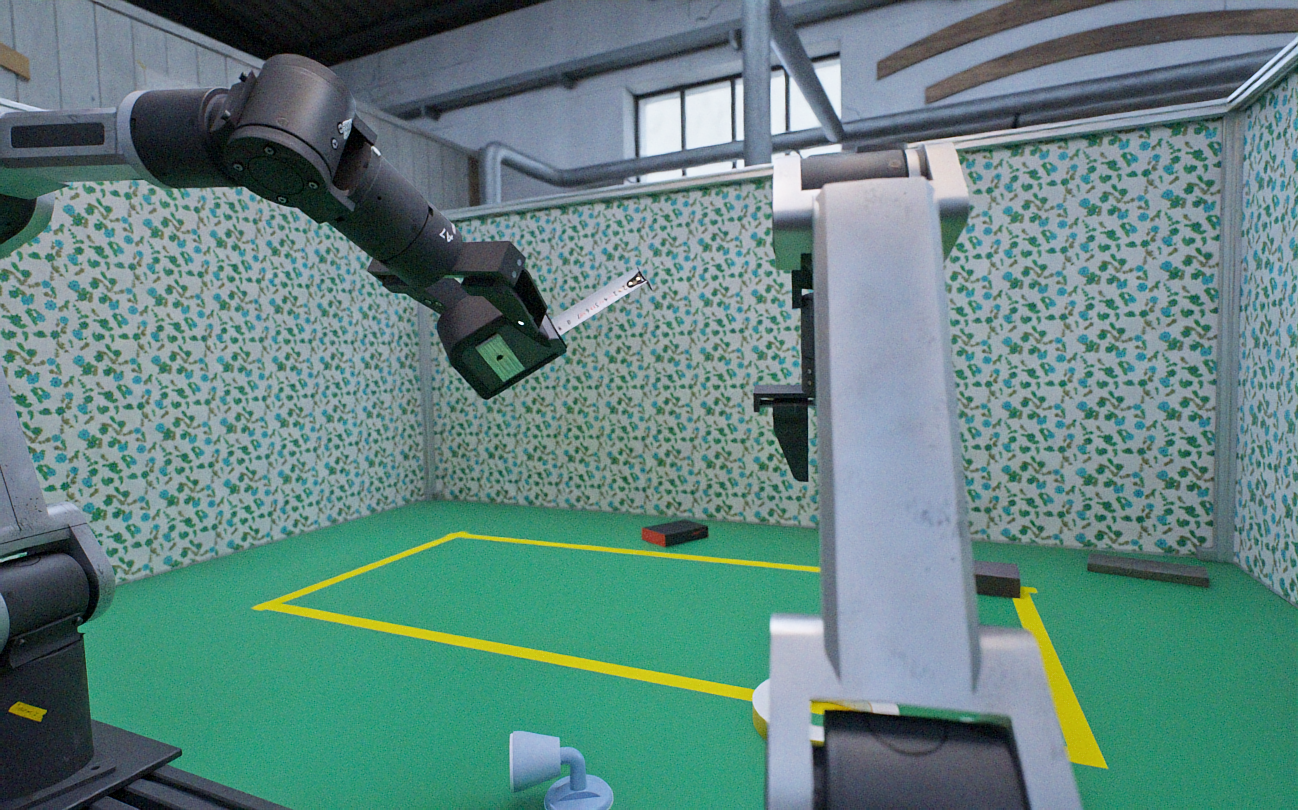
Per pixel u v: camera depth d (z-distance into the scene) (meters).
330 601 0.926
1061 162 1.076
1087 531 1.090
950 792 0.208
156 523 1.069
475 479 1.588
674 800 0.488
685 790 0.499
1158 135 1.023
